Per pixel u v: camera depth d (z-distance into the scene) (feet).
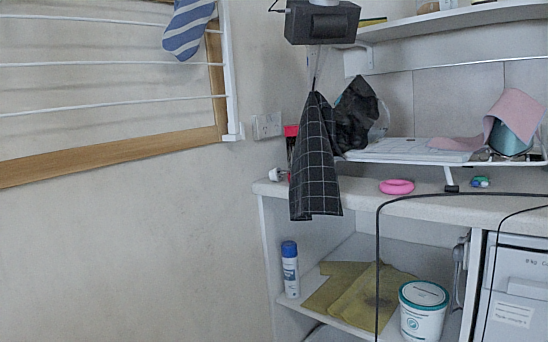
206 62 2.538
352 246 4.224
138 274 2.191
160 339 2.343
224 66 2.470
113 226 2.043
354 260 3.854
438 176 2.508
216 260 2.734
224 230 2.786
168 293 2.384
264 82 3.077
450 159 2.031
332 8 1.913
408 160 2.238
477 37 3.126
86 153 1.858
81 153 1.836
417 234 4.058
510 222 1.608
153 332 2.296
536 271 1.617
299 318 3.671
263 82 3.066
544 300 1.608
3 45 1.516
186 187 2.459
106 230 2.009
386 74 3.887
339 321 2.803
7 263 1.586
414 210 1.990
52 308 1.766
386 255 3.870
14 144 1.597
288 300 3.216
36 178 1.658
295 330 3.625
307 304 3.087
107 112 1.975
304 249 3.657
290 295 3.228
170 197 2.357
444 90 3.463
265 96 3.099
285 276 3.215
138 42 2.098
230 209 2.827
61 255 1.804
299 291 3.248
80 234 1.886
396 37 3.631
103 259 2.000
